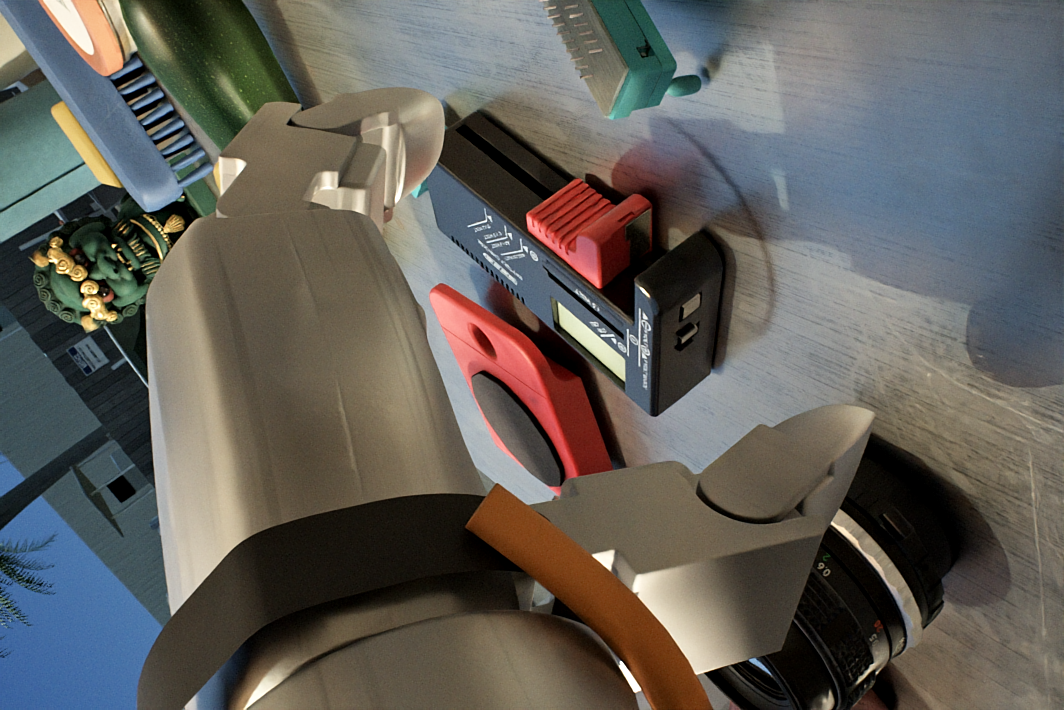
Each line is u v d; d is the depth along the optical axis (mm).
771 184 226
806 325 248
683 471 166
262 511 114
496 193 301
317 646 106
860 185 203
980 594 259
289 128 192
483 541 112
